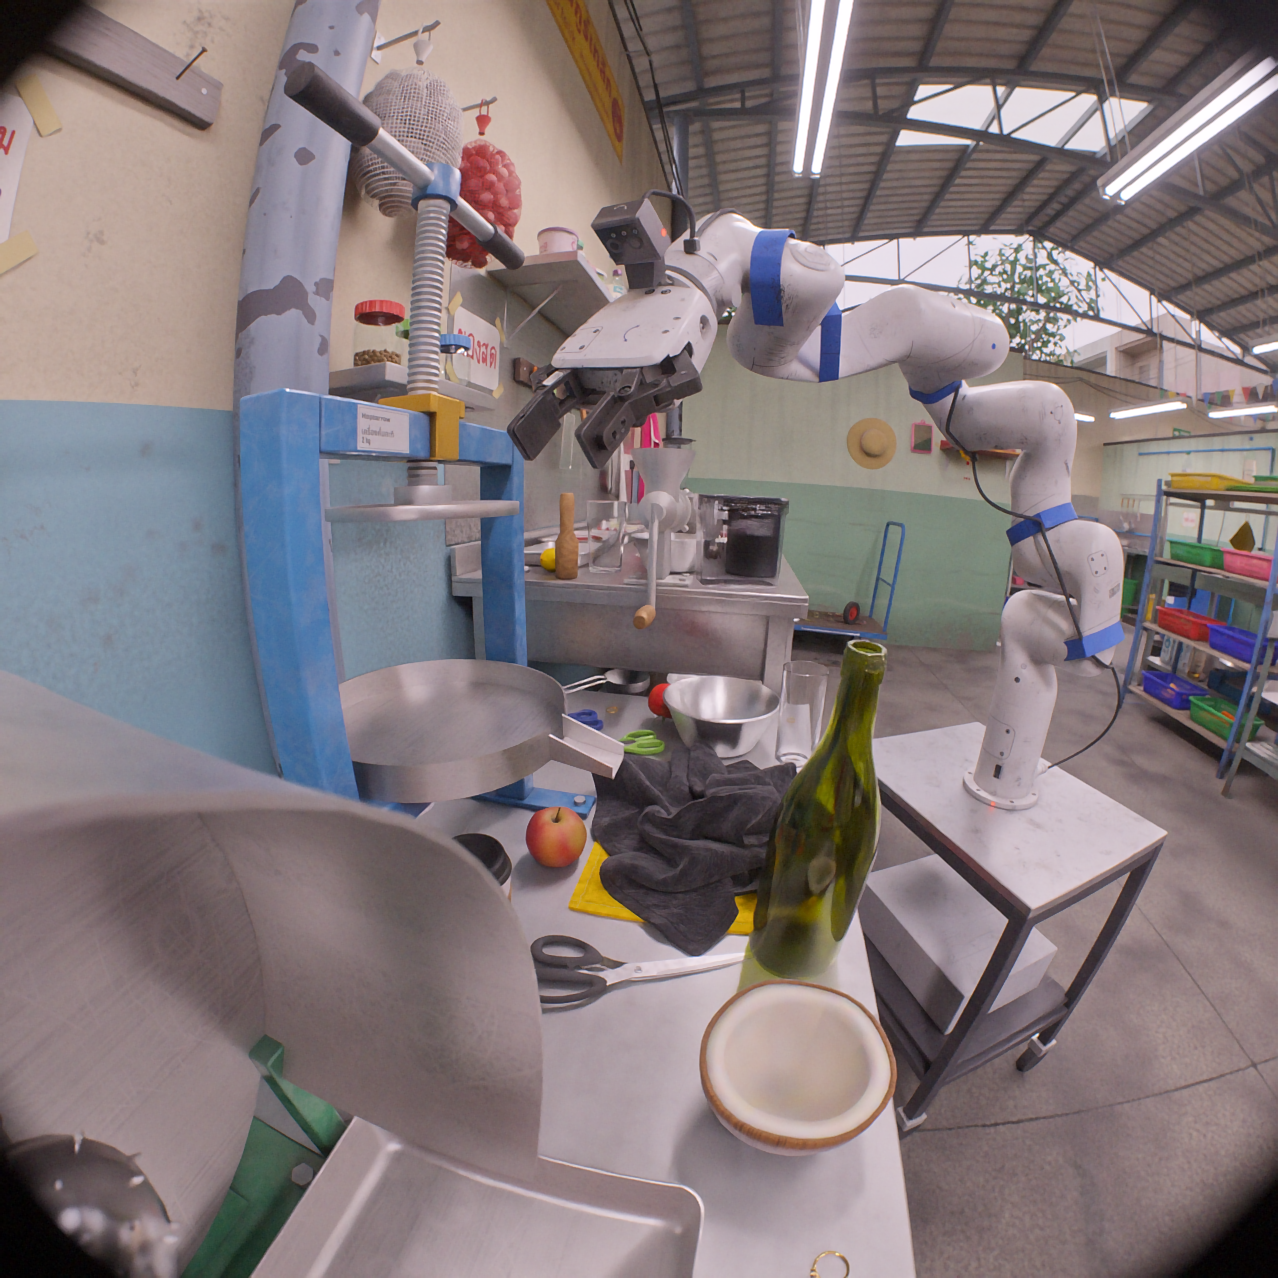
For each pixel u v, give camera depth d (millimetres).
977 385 3110
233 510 515
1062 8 1620
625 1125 252
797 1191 204
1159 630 2110
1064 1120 555
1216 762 1687
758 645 1038
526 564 1184
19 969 79
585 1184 197
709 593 944
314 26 332
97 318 298
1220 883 1002
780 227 5615
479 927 146
